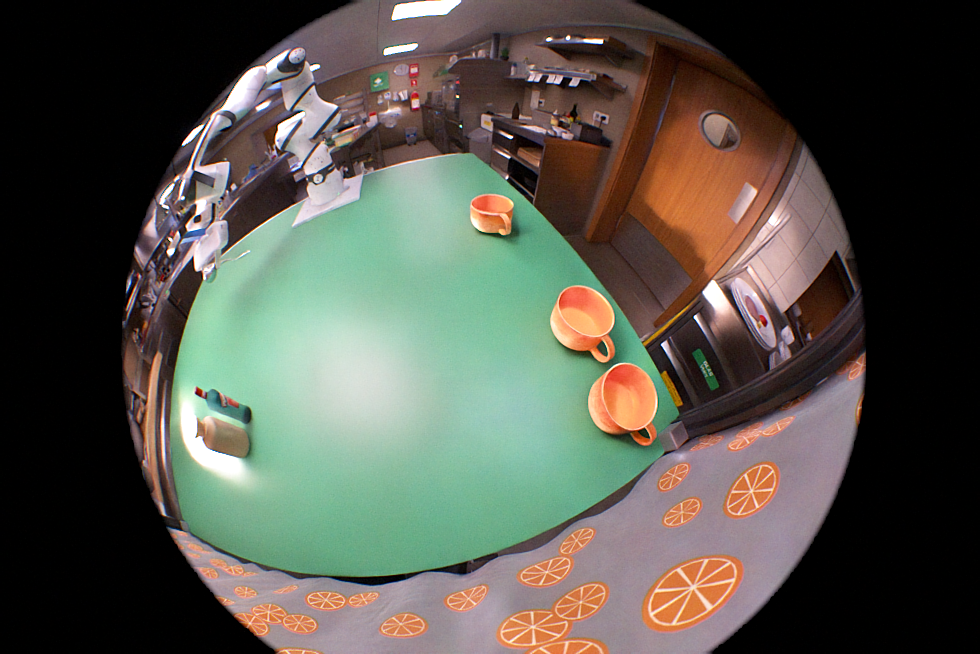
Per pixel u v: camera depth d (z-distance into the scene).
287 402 0.310
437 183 0.661
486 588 0.164
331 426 0.305
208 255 0.219
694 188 0.886
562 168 1.267
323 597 0.115
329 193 0.588
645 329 1.495
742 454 0.131
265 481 0.233
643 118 0.775
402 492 0.274
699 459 0.204
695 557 0.072
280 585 0.102
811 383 0.066
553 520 0.267
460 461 0.303
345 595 0.141
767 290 0.566
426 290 0.434
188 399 0.237
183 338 0.318
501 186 0.661
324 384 0.335
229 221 0.968
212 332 0.352
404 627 0.086
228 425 0.211
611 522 0.222
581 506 0.277
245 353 0.340
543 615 0.096
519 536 0.255
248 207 1.218
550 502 0.280
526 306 0.429
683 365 0.725
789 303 0.435
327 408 0.317
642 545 0.133
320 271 0.455
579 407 0.348
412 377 0.355
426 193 0.623
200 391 0.154
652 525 0.164
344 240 0.509
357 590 0.165
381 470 0.285
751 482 0.089
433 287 0.438
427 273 0.455
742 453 0.132
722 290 0.482
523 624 0.086
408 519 0.256
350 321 0.394
